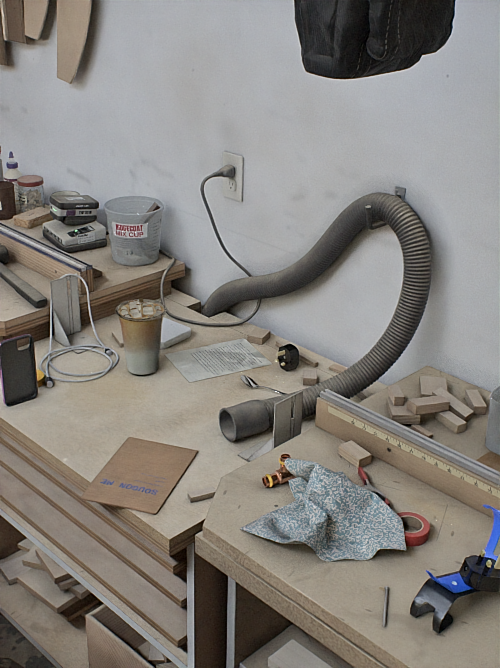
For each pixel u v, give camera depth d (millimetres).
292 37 1976
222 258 2364
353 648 1324
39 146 2835
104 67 2482
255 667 1737
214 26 2136
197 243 2419
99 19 2435
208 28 2152
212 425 1856
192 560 1600
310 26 1135
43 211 2683
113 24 2400
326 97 1958
